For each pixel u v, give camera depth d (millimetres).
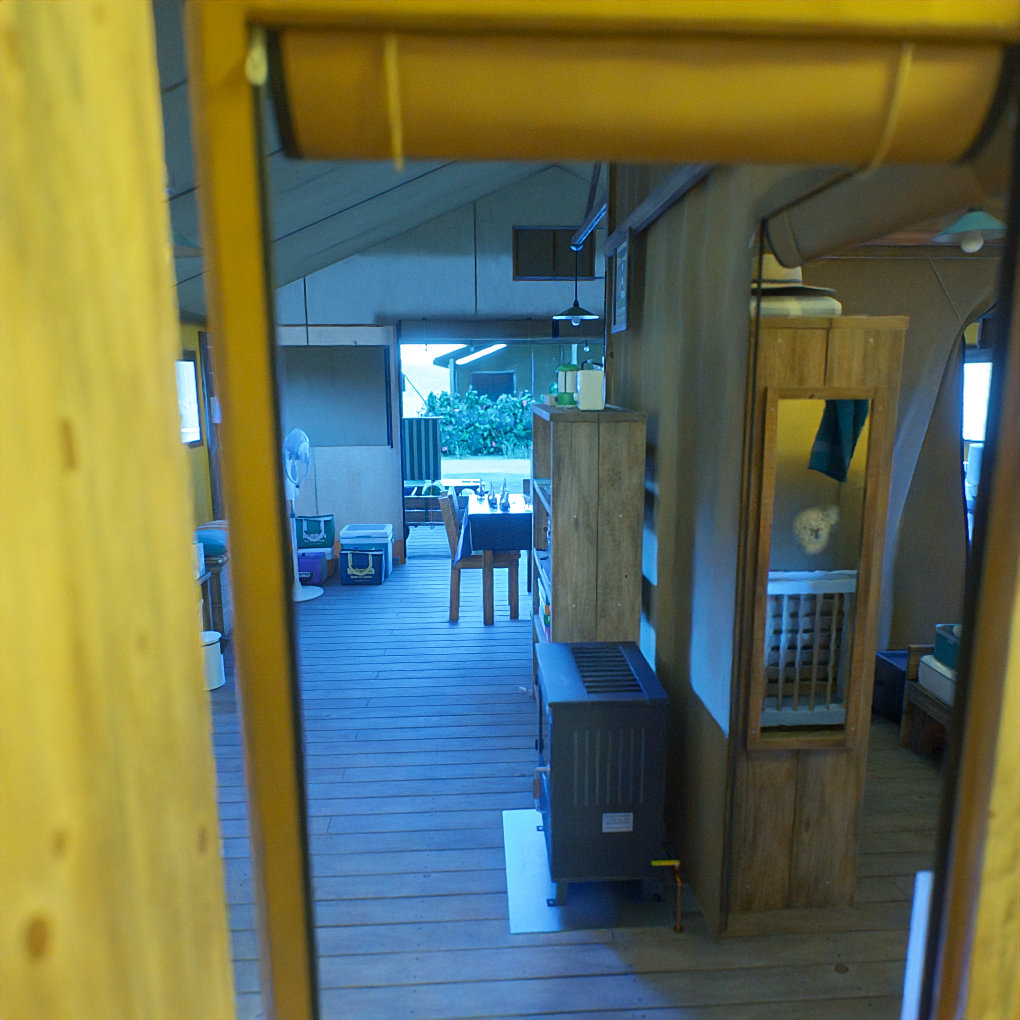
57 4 529
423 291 5875
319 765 3024
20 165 482
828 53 777
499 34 777
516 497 5086
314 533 5794
